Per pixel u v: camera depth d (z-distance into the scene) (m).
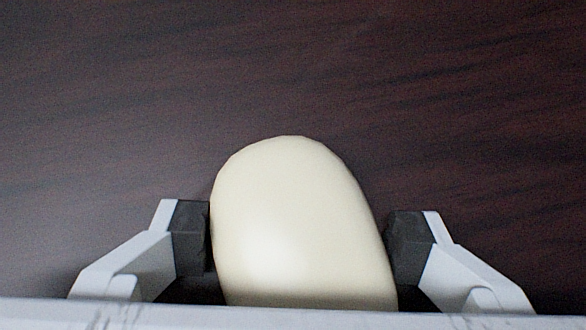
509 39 0.163
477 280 0.103
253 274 0.111
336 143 0.147
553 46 0.165
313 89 0.151
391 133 0.150
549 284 0.144
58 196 0.135
